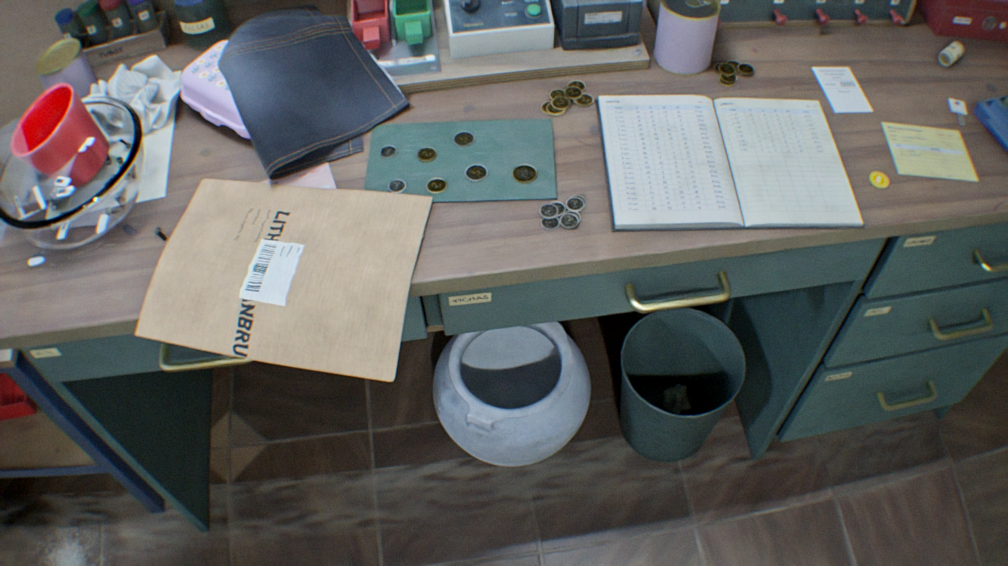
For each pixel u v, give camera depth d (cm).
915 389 133.7
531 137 93.5
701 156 90.5
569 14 95.2
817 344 116.9
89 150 86.0
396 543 145.1
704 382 155.1
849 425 141.8
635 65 99.8
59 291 82.9
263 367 166.6
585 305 94.2
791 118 94.7
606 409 160.0
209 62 94.0
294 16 99.2
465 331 95.1
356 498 150.1
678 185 88.1
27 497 148.1
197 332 80.4
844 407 133.8
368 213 87.2
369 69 97.8
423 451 155.6
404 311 82.5
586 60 99.0
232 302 81.3
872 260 95.4
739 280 94.6
